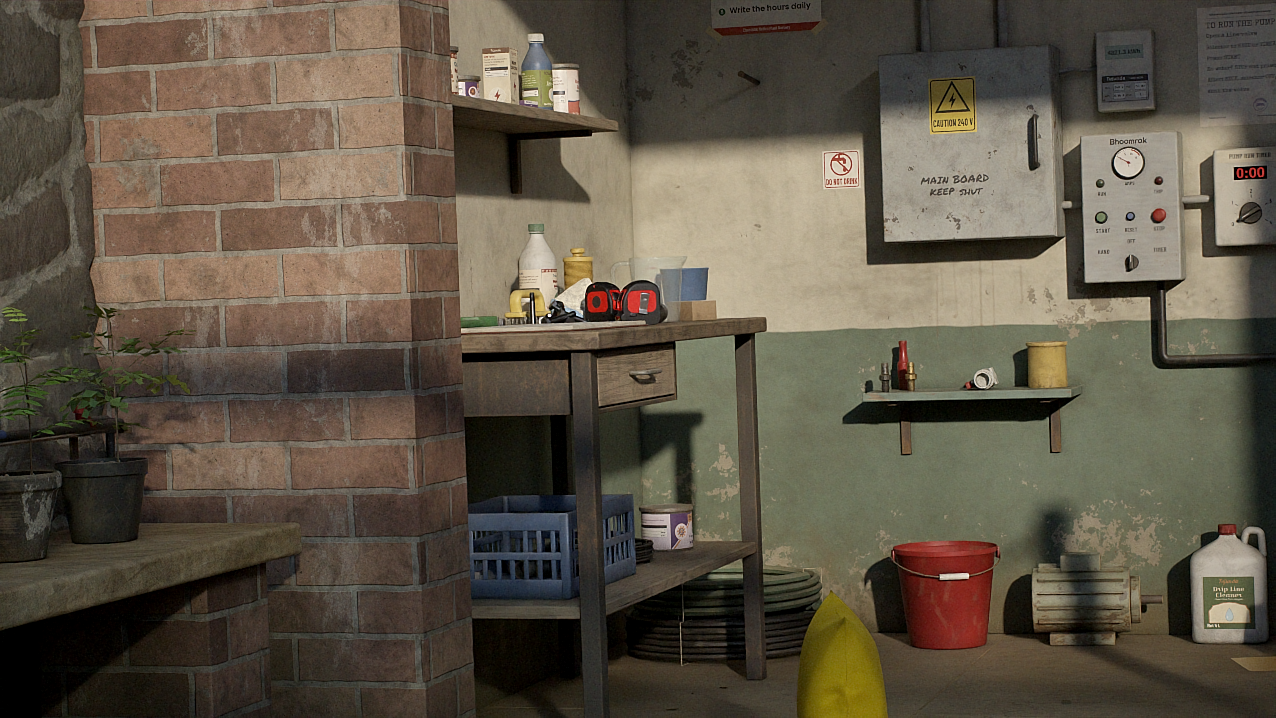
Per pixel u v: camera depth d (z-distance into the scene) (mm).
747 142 6695
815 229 6648
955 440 6556
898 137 6402
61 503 4434
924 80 6376
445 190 4546
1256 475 6328
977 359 6531
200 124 4488
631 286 5254
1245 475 6336
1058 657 6098
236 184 4471
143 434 4546
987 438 6530
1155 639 6337
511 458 5873
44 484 3788
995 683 5744
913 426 6588
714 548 5790
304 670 4467
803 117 6646
